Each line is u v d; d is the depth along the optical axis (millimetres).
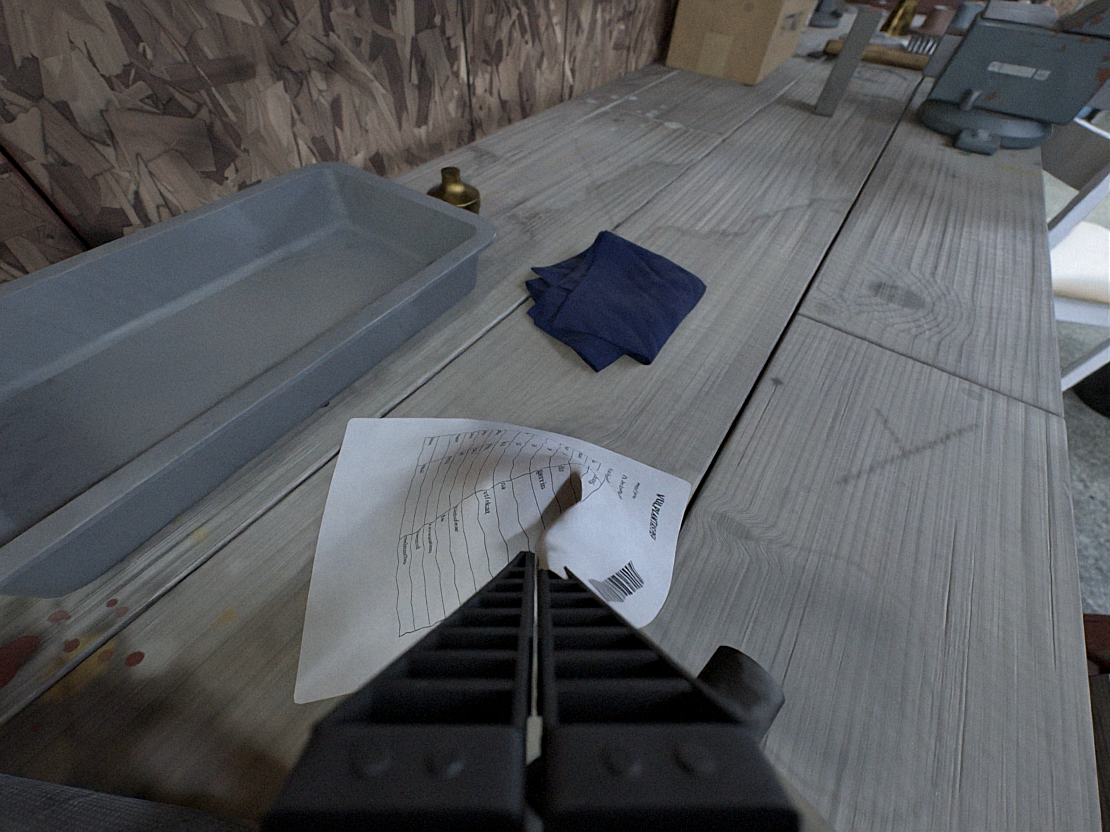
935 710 180
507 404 274
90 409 253
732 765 58
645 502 228
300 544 213
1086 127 853
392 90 421
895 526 232
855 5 1278
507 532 164
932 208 471
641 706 74
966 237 434
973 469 257
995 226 451
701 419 273
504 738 62
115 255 275
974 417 283
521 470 176
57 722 166
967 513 239
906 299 363
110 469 229
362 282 339
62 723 166
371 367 282
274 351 288
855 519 234
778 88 724
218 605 194
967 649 196
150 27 273
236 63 316
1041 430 279
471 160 497
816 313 346
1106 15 496
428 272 273
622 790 54
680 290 320
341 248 367
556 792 54
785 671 187
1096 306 1014
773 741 172
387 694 73
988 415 285
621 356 306
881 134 607
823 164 533
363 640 181
